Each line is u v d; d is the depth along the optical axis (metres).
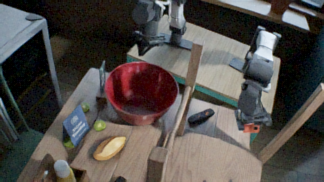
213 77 1.265
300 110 0.773
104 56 2.460
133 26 2.403
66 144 0.951
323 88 0.677
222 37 1.517
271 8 1.772
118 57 2.473
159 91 1.144
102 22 2.470
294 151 1.943
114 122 1.064
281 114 2.212
